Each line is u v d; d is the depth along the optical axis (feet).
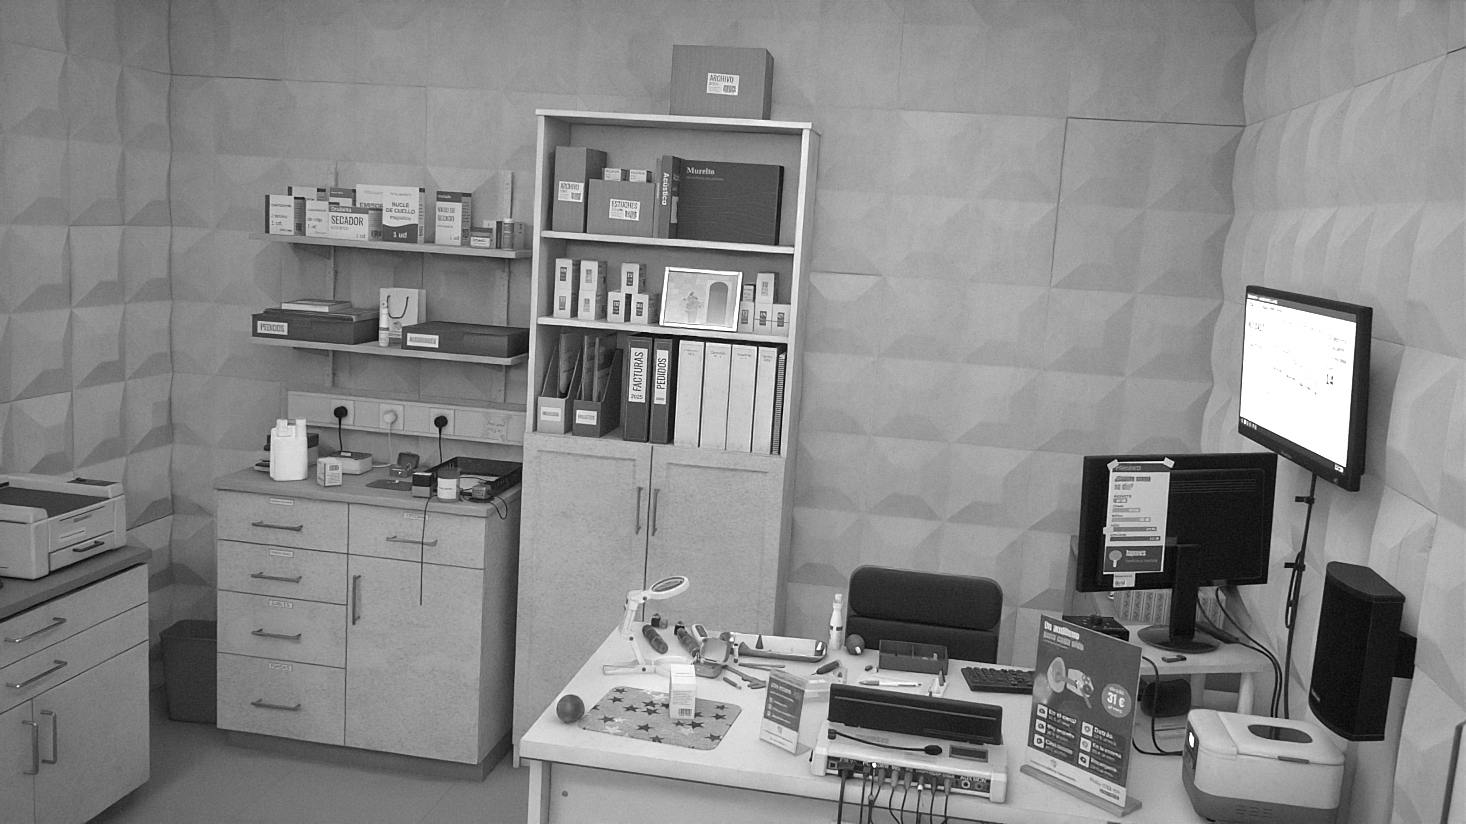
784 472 11.902
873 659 9.730
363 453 13.136
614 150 12.678
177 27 13.349
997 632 9.870
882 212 12.415
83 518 10.583
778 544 12.003
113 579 10.786
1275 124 10.457
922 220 12.278
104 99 12.363
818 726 8.366
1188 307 12.016
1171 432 12.128
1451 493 6.179
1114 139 11.886
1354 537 7.533
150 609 13.914
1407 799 6.297
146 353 13.398
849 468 12.772
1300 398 7.740
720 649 9.347
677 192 12.167
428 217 13.245
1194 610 8.759
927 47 12.049
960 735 7.748
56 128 11.849
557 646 12.577
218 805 11.711
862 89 12.235
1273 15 10.905
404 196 12.463
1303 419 7.695
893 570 9.927
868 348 12.612
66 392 12.359
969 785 7.449
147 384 13.560
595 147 12.708
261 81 13.381
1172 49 11.729
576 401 12.279
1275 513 9.224
